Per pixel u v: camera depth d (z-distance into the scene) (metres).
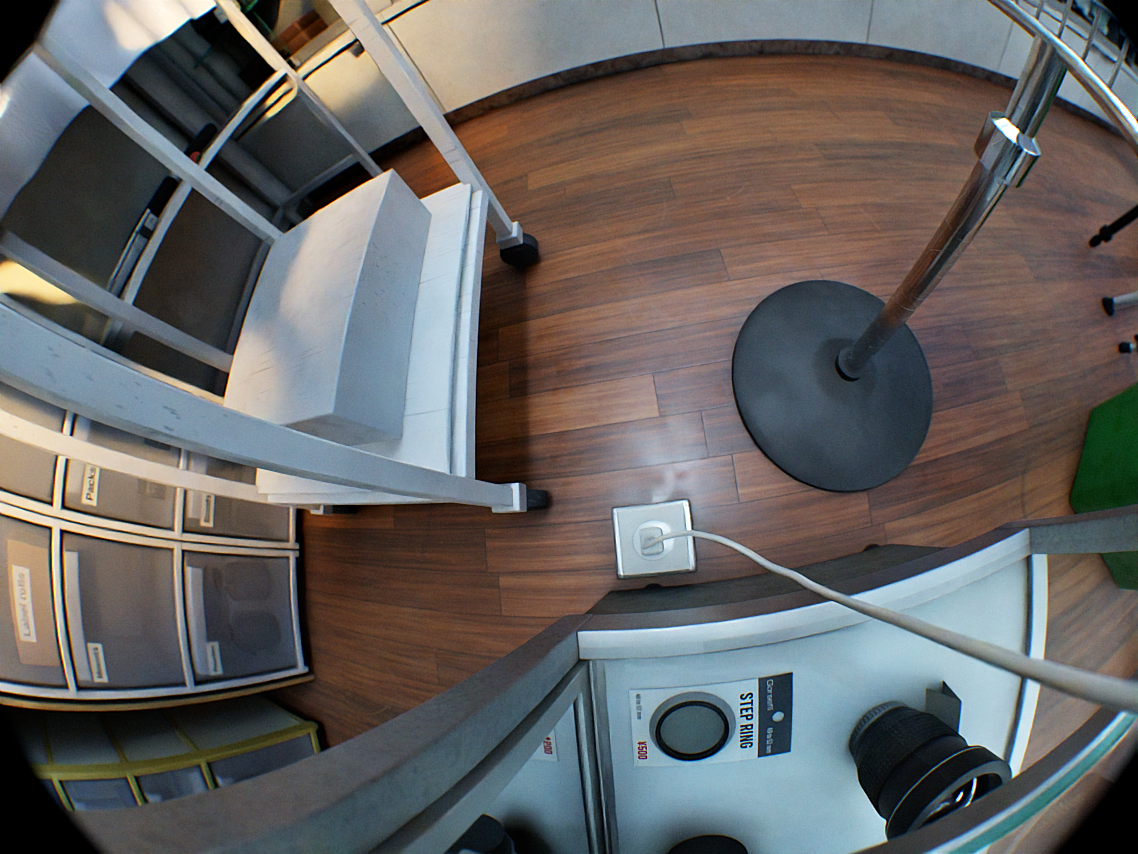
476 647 0.506
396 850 0.052
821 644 0.207
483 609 0.522
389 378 0.376
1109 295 0.277
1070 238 0.347
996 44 0.344
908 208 0.511
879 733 0.141
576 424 0.571
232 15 0.317
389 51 0.277
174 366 0.618
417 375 0.404
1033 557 0.151
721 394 0.524
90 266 0.352
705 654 0.230
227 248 0.777
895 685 0.174
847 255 0.525
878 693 0.177
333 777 0.059
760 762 0.186
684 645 0.230
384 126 0.887
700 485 0.496
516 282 0.686
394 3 0.539
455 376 0.411
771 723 0.196
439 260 0.453
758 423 0.482
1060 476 0.294
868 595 0.201
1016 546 0.162
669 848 0.171
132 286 0.296
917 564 0.218
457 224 0.466
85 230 0.316
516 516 0.554
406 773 0.075
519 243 0.622
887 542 0.394
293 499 0.437
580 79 0.874
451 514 0.584
